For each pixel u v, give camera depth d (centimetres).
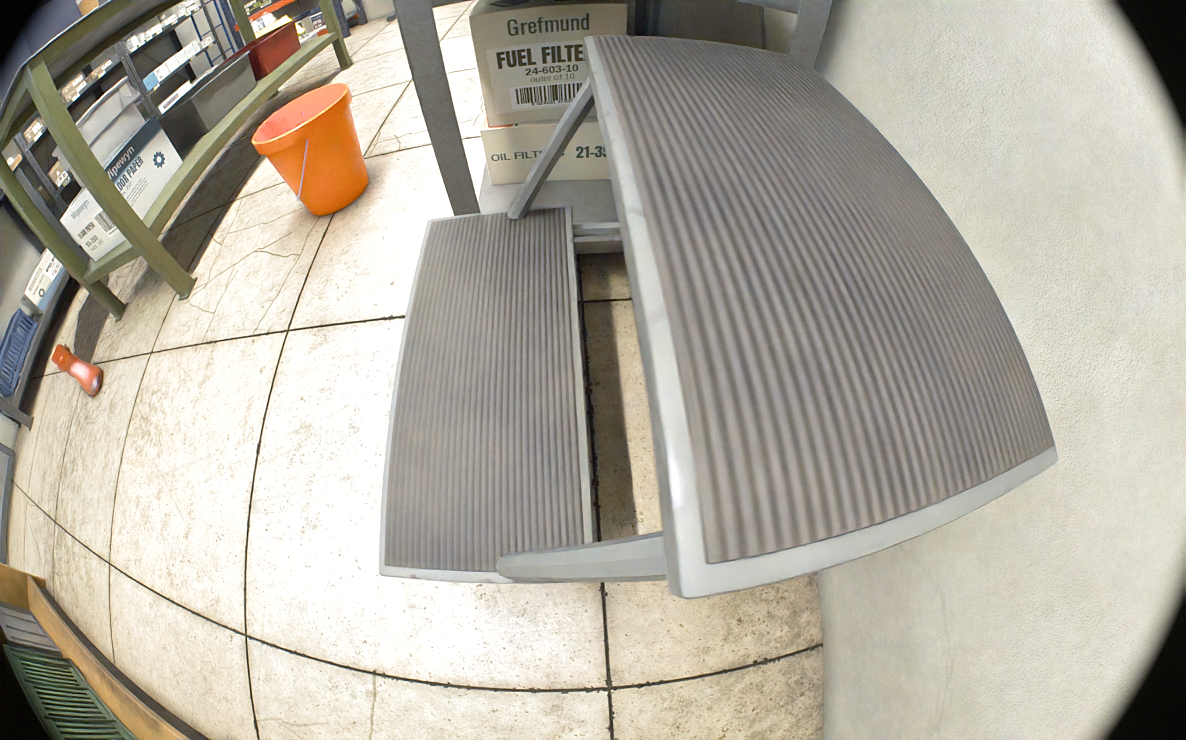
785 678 39.9
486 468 34.2
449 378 38.4
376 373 64.4
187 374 65.7
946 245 16.3
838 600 40.4
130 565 42.6
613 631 45.5
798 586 46.4
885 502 10.5
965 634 18.1
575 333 40.7
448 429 35.9
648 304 14.7
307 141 64.9
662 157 18.7
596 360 64.5
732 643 43.5
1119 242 6.7
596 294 70.6
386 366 65.0
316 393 62.9
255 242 84.8
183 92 140.5
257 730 32.5
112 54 72.4
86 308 85.5
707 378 12.9
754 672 41.0
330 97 74.8
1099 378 9.7
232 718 32.2
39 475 46.8
